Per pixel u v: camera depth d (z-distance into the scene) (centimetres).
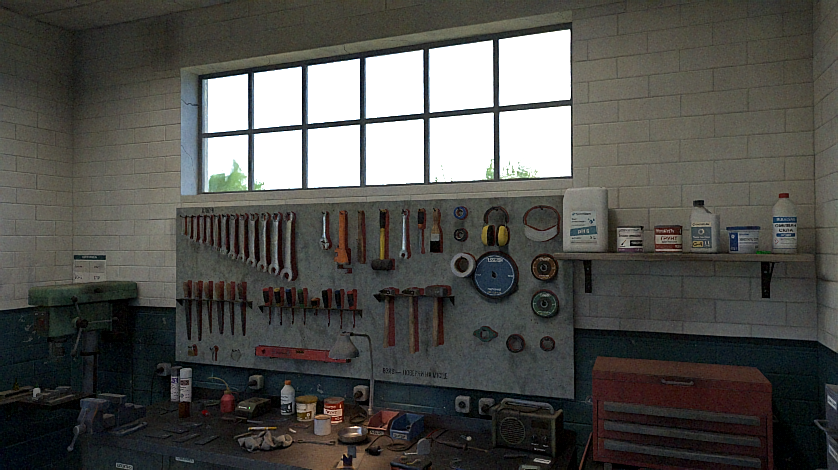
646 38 262.7
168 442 277.3
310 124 347.0
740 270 247.1
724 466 215.5
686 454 217.0
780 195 230.7
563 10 276.6
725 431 215.5
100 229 389.8
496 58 304.4
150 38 375.5
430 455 258.4
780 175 242.2
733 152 248.7
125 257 380.8
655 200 260.0
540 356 274.8
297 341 326.0
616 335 265.3
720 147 250.6
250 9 346.0
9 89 362.3
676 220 256.6
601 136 269.2
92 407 279.5
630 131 264.5
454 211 288.0
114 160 386.3
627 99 265.4
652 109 261.2
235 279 342.9
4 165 358.8
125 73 383.5
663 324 257.9
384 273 306.3
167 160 368.5
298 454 260.4
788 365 240.2
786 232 227.2
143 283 374.7
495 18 289.0
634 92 264.1
